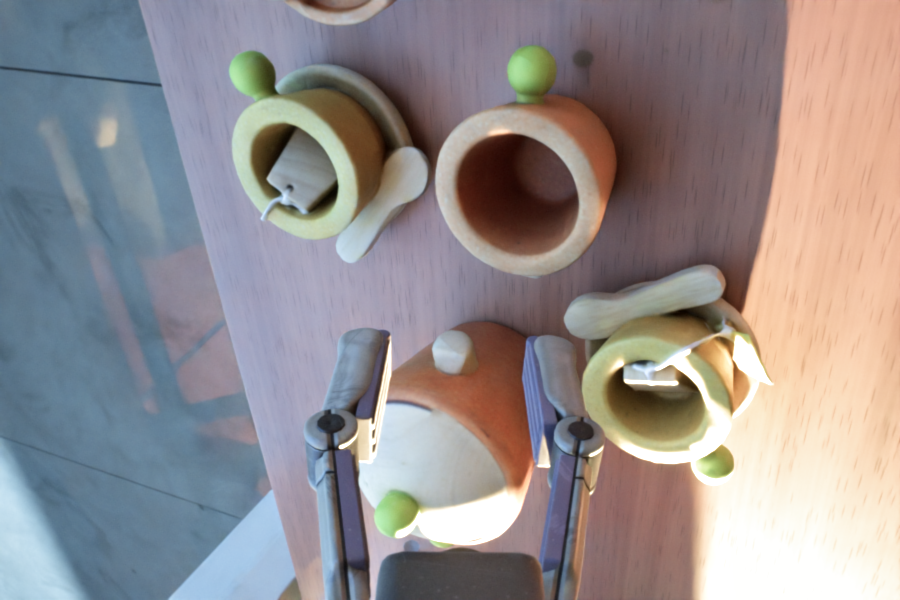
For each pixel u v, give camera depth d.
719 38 0.224
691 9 0.223
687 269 0.254
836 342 0.259
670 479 0.321
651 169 0.253
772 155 0.235
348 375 0.181
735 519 0.318
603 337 0.275
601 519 0.350
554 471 0.163
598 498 0.344
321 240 0.328
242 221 0.340
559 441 0.169
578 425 0.172
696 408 0.265
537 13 0.241
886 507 0.286
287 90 0.279
